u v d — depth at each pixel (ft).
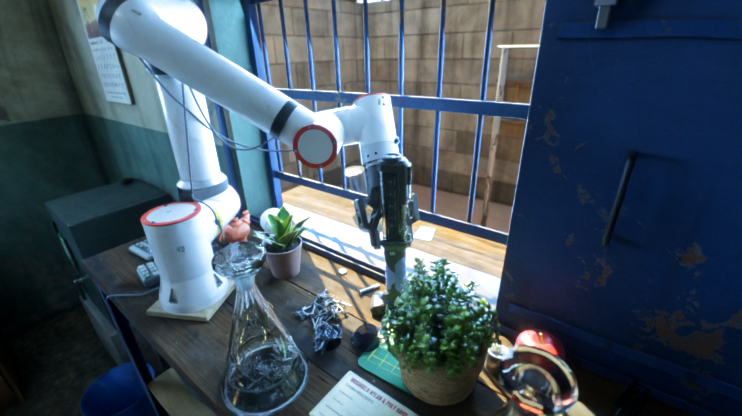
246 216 3.422
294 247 2.778
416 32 11.271
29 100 5.881
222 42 3.183
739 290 1.413
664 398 1.733
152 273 2.746
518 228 1.937
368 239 3.385
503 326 2.199
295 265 2.792
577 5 1.419
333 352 2.114
